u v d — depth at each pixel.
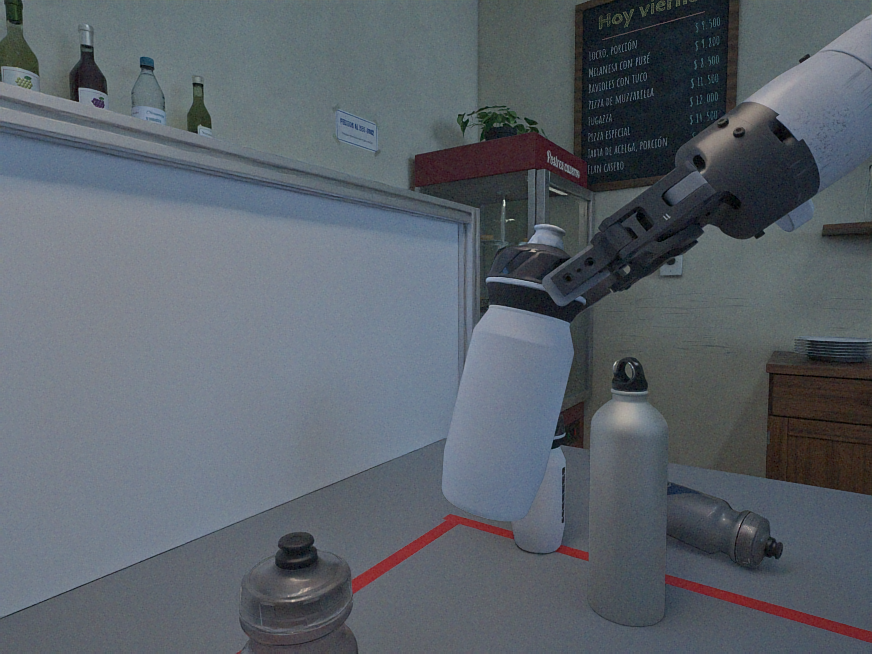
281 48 1.771
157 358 0.705
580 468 1.060
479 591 0.621
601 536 0.567
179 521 0.737
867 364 1.680
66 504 0.622
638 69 2.336
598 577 0.573
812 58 0.320
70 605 0.597
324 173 0.885
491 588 0.627
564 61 2.532
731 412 2.207
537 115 2.625
